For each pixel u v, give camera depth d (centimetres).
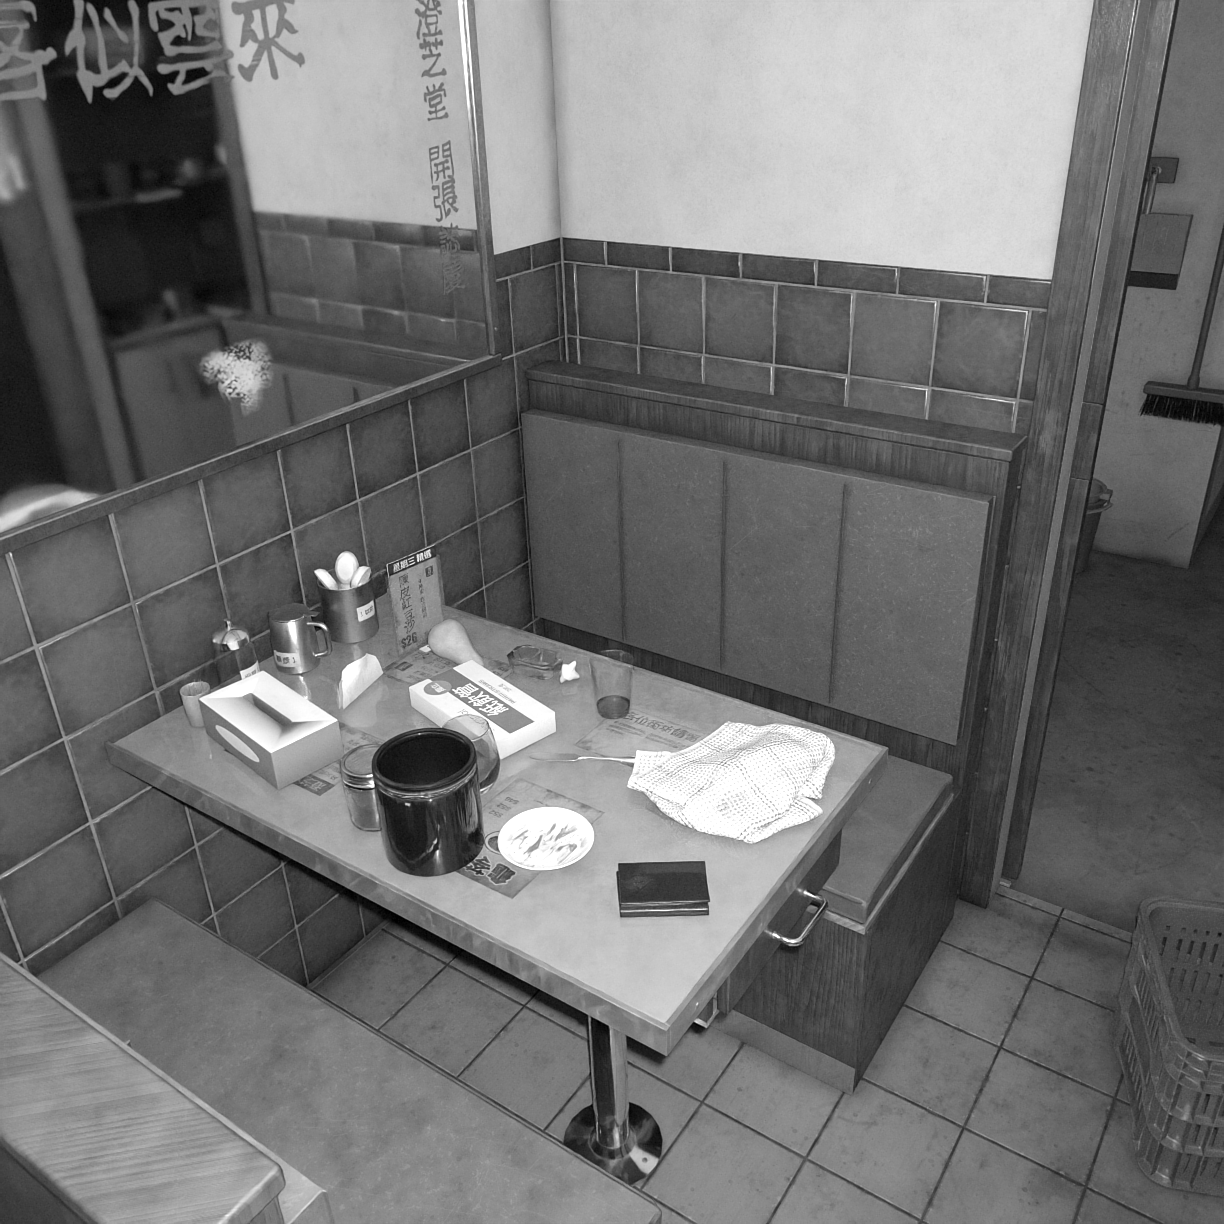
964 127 177.6
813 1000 192.0
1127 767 278.3
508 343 224.2
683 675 240.1
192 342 163.0
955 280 188.0
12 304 140.4
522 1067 203.8
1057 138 170.7
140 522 164.5
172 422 163.5
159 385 160.3
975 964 222.4
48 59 136.8
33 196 139.3
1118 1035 202.0
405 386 201.1
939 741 209.6
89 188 144.9
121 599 165.0
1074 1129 189.0
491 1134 140.7
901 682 204.2
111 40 142.7
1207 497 371.5
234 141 160.8
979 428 188.6
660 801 149.4
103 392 153.4
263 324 172.6
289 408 180.7
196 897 191.2
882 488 190.7
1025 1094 195.4
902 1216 176.3
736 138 199.9
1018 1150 185.9
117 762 168.4
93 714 165.7
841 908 178.4
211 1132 72.1
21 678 154.9
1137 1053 191.2
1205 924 194.4
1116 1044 203.1
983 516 182.3
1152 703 303.4
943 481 188.2
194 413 166.2
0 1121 73.3
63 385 148.4
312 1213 76.8
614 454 221.0
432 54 187.7
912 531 190.6
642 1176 183.1
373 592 193.7
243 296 168.4
